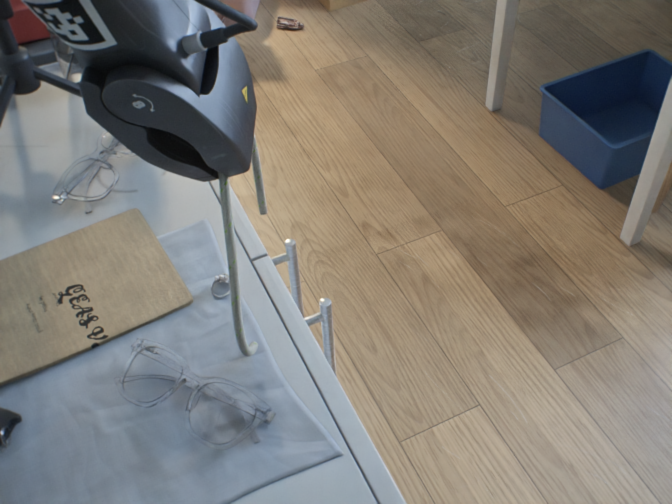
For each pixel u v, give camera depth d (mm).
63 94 902
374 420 1502
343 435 590
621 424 1499
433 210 1927
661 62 2140
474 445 1465
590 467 1434
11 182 791
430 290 1740
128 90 421
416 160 2066
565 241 1853
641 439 1476
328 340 777
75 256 711
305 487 557
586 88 2128
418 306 1707
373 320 1678
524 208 1934
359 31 2535
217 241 732
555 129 2054
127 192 781
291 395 611
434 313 1693
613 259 1812
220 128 456
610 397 1543
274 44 2475
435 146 2109
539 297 1727
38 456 572
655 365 1598
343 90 2295
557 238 1860
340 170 2034
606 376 1578
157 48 412
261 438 584
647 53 2169
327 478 562
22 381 619
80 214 758
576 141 1988
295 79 2335
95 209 763
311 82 2324
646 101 2236
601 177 1954
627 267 1794
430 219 1904
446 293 1734
